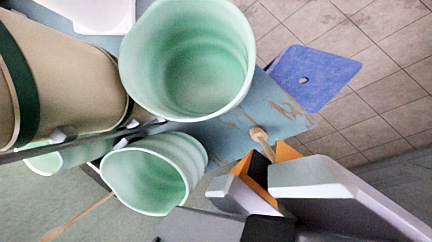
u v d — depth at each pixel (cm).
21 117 5.1
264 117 13.3
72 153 12.3
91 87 7.2
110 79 8.3
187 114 10.7
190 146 11.5
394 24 56.5
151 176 14.3
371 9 57.1
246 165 5.2
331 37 63.0
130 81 8.0
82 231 16.9
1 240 12.9
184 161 9.3
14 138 5.6
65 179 19.5
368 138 70.2
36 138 6.6
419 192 49.4
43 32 6.0
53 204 16.9
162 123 15.2
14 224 14.0
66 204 17.7
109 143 15.7
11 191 15.4
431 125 62.2
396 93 62.3
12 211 14.5
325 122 73.4
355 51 62.1
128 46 7.2
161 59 10.0
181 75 12.8
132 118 11.6
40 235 14.6
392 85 62.0
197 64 12.2
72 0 10.6
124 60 7.5
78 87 6.6
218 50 10.2
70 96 6.4
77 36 16.6
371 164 71.6
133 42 7.3
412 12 54.3
